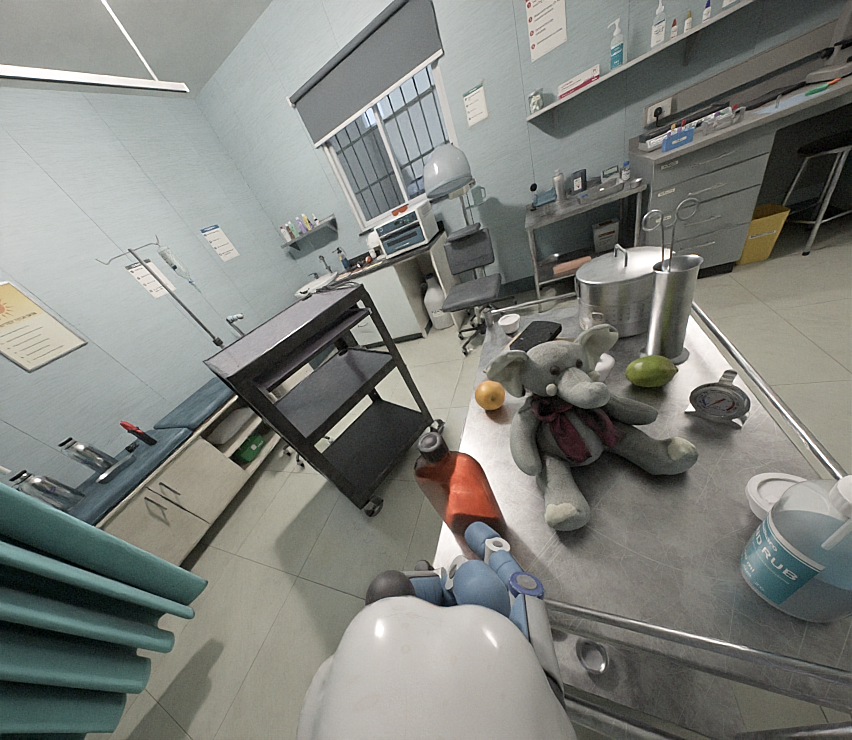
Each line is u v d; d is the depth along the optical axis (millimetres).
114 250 2027
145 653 1465
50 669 844
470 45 1892
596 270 596
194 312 2438
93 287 1916
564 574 345
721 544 311
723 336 461
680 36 1514
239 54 2287
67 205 1848
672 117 1843
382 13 1871
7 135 1665
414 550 1311
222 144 2797
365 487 1470
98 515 1426
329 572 1398
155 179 2283
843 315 1344
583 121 1972
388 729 66
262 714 1067
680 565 311
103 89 2025
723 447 380
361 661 79
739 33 1572
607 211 2263
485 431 568
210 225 2624
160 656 1418
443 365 2435
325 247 3226
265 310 3038
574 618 313
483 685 73
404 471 1701
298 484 2004
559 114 1984
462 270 2344
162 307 2243
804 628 250
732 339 1487
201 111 2651
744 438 378
